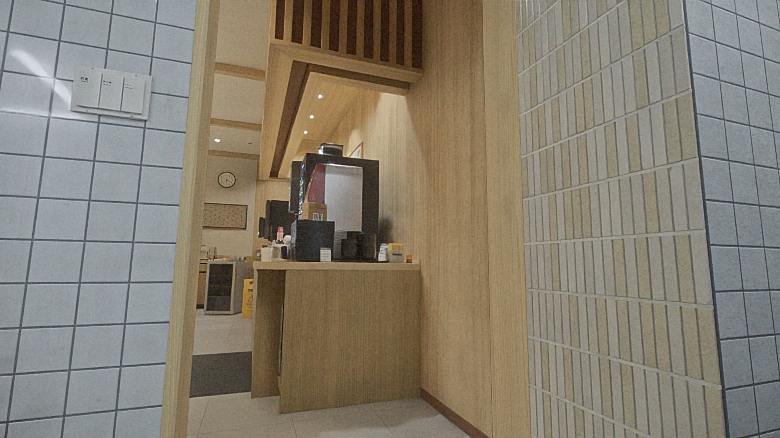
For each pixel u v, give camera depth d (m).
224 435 1.813
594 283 1.047
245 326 4.939
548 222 1.220
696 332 0.800
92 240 0.890
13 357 0.816
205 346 3.736
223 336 4.253
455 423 1.954
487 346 1.741
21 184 0.856
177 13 1.018
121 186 0.924
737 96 0.898
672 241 0.856
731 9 0.935
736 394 0.768
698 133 0.828
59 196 0.878
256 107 5.253
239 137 6.515
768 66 0.964
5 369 0.809
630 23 0.989
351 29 2.480
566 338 1.125
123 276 0.903
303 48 2.319
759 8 0.983
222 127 6.042
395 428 1.910
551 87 1.240
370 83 2.745
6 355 0.812
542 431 1.195
